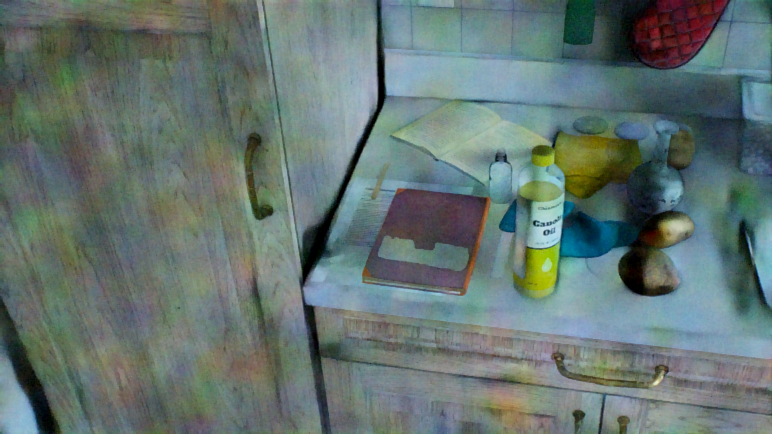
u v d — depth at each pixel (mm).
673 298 1323
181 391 1673
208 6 1147
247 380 1608
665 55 1608
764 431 1395
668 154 1558
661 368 1355
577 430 1444
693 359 1346
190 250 1434
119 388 1713
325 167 1501
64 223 1461
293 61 1286
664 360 1358
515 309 1323
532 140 1670
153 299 1528
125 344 1623
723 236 1432
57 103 1306
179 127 1283
